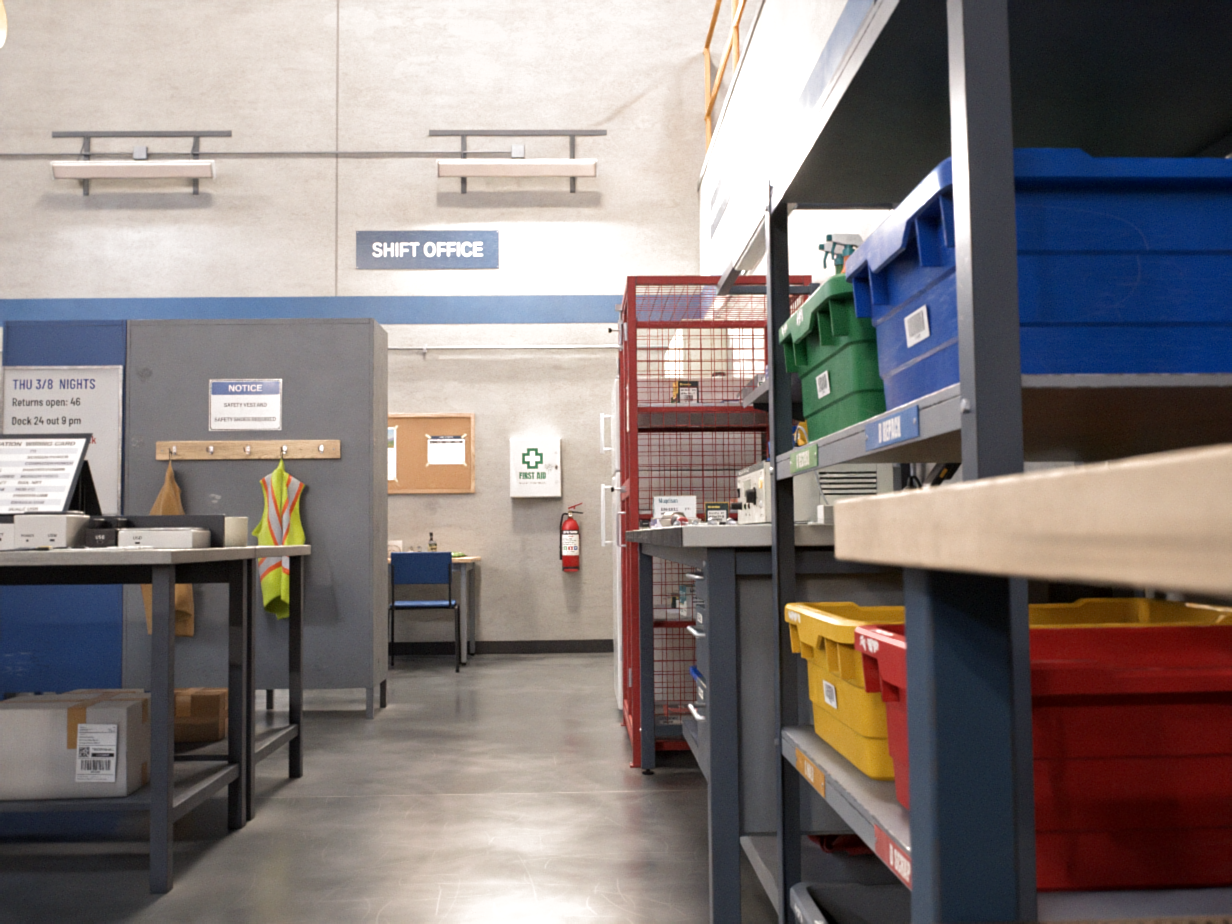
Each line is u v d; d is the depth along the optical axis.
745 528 2.008
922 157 1.716
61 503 3.506
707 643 2.033
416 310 8.896
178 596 5.465
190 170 8.715
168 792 2.906
